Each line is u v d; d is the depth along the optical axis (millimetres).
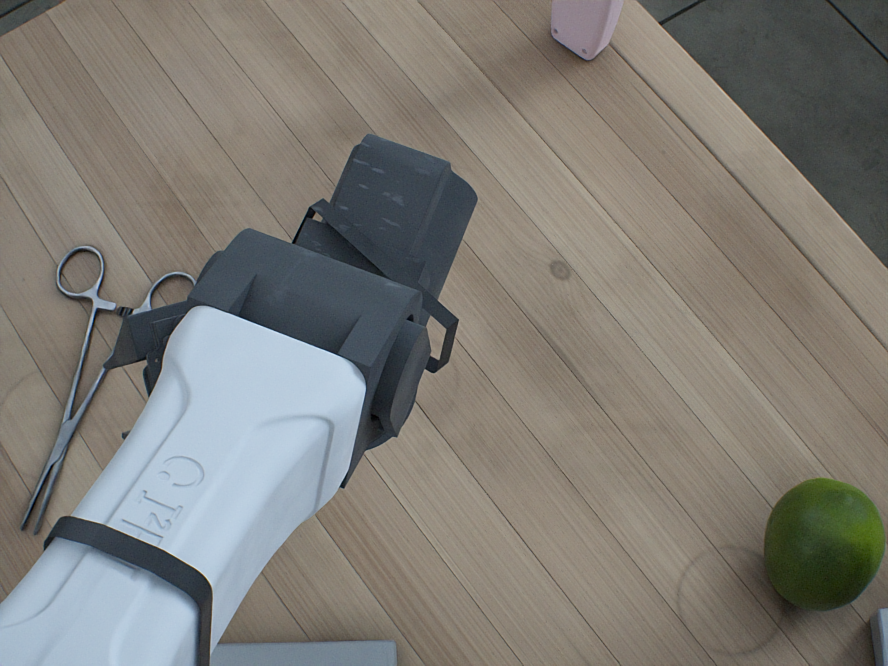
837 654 775
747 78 2083
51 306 845
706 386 846
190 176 891
